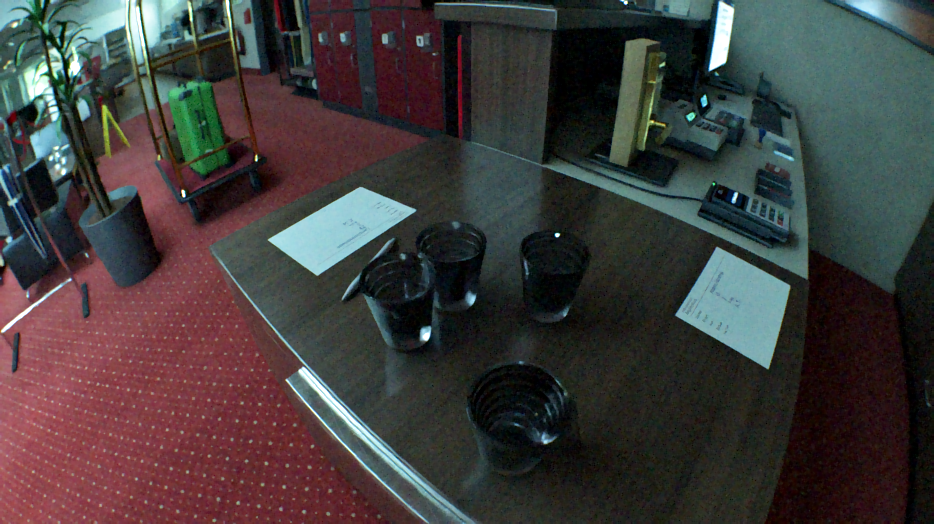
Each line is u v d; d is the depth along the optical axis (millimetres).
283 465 1015
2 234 950
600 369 421
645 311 489
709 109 1121
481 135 887
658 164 817
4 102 7100
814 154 1633
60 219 1491
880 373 1118
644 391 395
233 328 1439
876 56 1106
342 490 973
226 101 4413
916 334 1042
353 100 3262
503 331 468
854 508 716
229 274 546
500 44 732
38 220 1387
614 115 1113
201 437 1046
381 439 357
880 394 1036
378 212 673
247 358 1327
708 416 361
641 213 676
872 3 968
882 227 1452
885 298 1488
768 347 426
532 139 802
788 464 928
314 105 3798
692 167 845
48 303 1451
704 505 284
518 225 642
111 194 1583
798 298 494
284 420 1140
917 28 821
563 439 356
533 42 684
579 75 1185
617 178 780
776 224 590
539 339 458
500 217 660
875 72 1153
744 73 1722
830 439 955
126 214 1462
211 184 1965
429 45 2411
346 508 931
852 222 1598
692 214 678
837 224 1678
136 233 1551
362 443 378
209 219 2096
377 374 418
